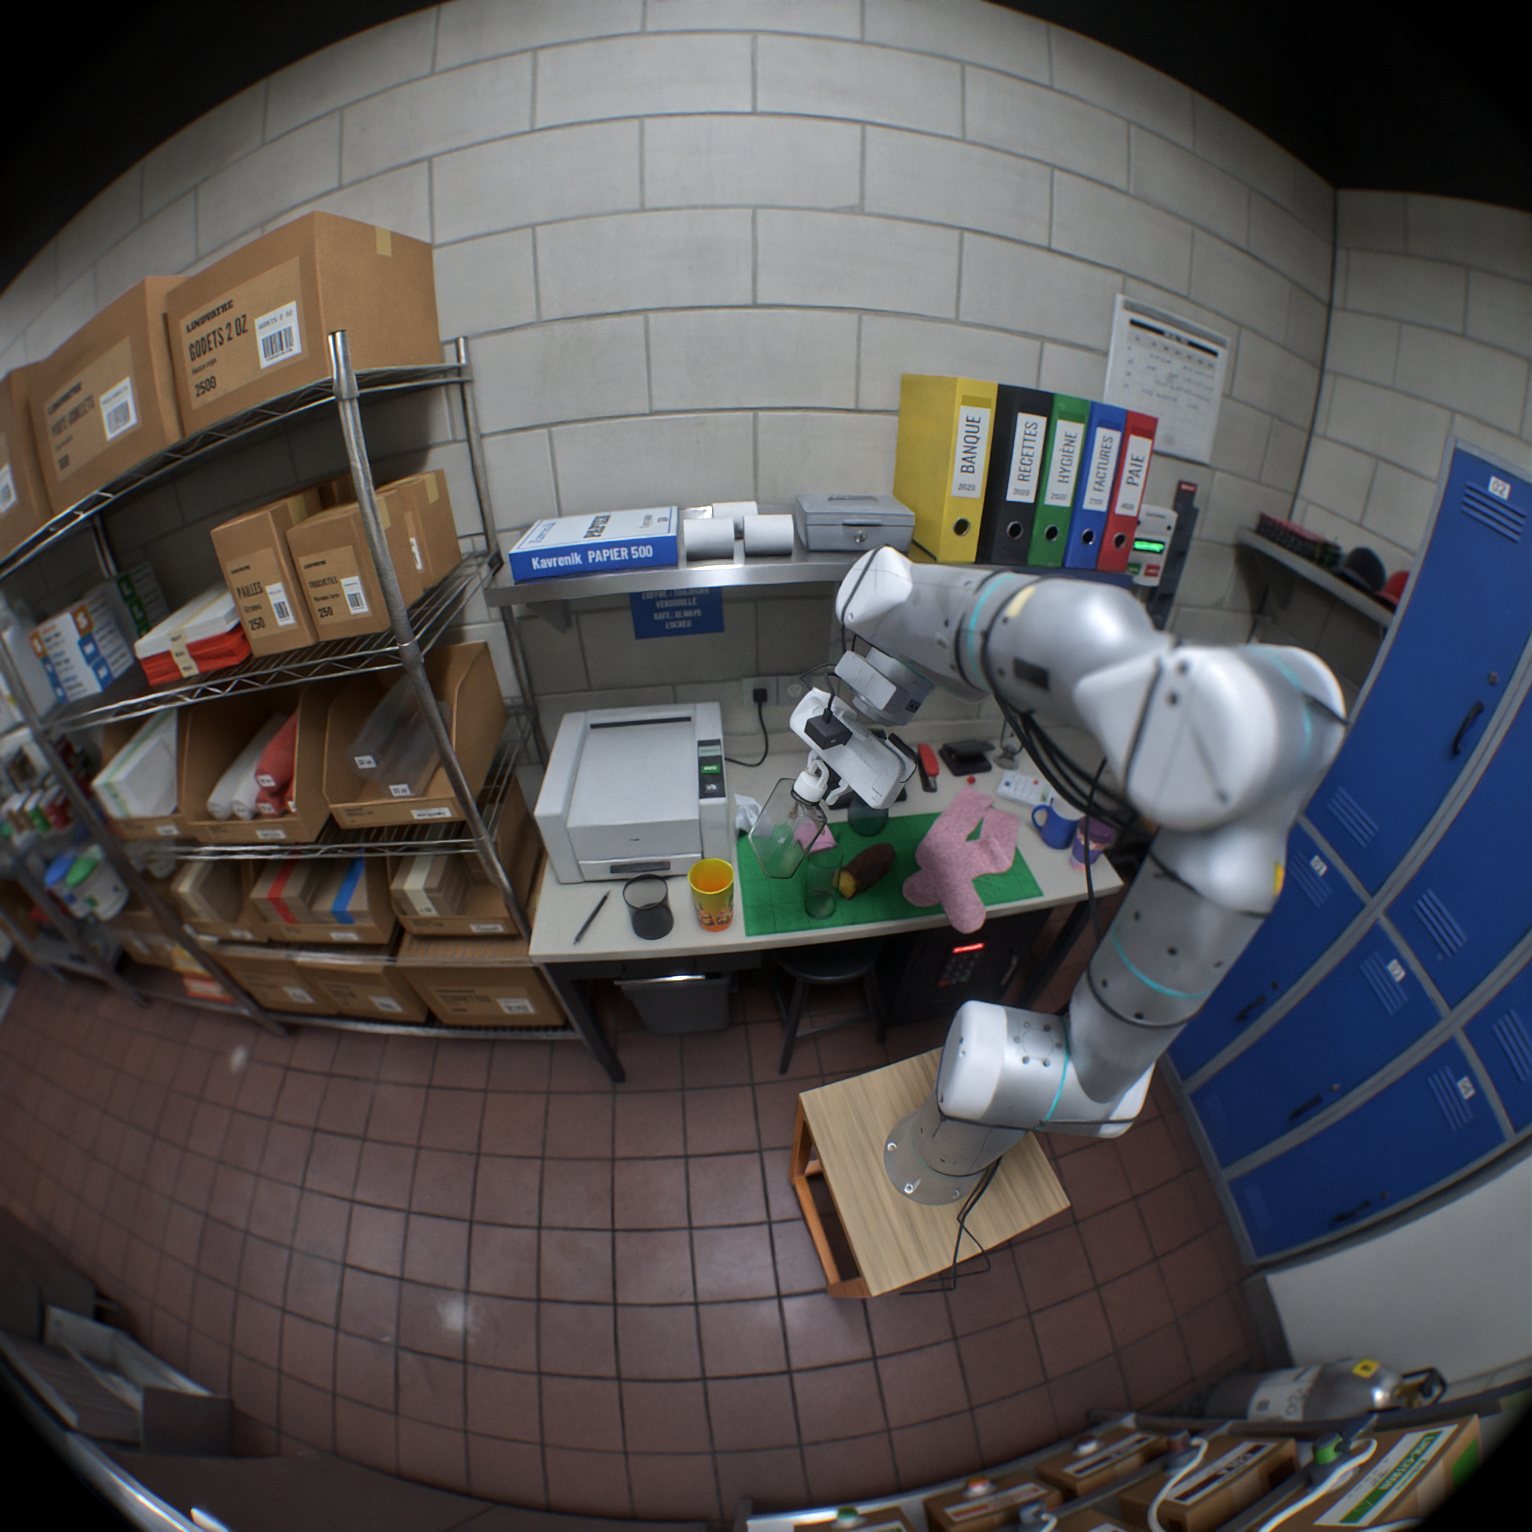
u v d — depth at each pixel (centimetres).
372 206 56.5
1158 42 37.6
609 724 123.4
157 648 62.6
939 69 52.6
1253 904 28.2
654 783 110.1
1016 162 65.4
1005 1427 66.0
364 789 101.0
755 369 91.3
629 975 107.9
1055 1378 74.2
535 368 85.1
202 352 39.0
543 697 128.5
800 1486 58.7
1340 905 82.1
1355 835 79.0
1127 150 60.0
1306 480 106.5
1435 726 58.8
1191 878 30.7
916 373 94.1
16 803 72.3
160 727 91.8
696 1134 133.7
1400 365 62.0
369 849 112.8
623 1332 89.6
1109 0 32.3
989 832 121.2
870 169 67.7
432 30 33.4
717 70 52.4
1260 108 41.9
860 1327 92.2
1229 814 23.3
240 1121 110.5
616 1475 58.4
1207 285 78.4
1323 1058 79.9
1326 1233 61.8
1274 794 24.8
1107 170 64.1
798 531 102.5
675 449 99.1
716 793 102.3
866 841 120.5
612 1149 129.0
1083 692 31.8
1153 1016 34.9
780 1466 63.3
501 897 127.8
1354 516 93.3
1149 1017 35.1
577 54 45.8
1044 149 62.8
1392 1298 34.1
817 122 61.1
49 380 25.8
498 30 37.9
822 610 124.5
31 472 32.4
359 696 101.6
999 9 40.4
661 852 107.0
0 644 44.0
